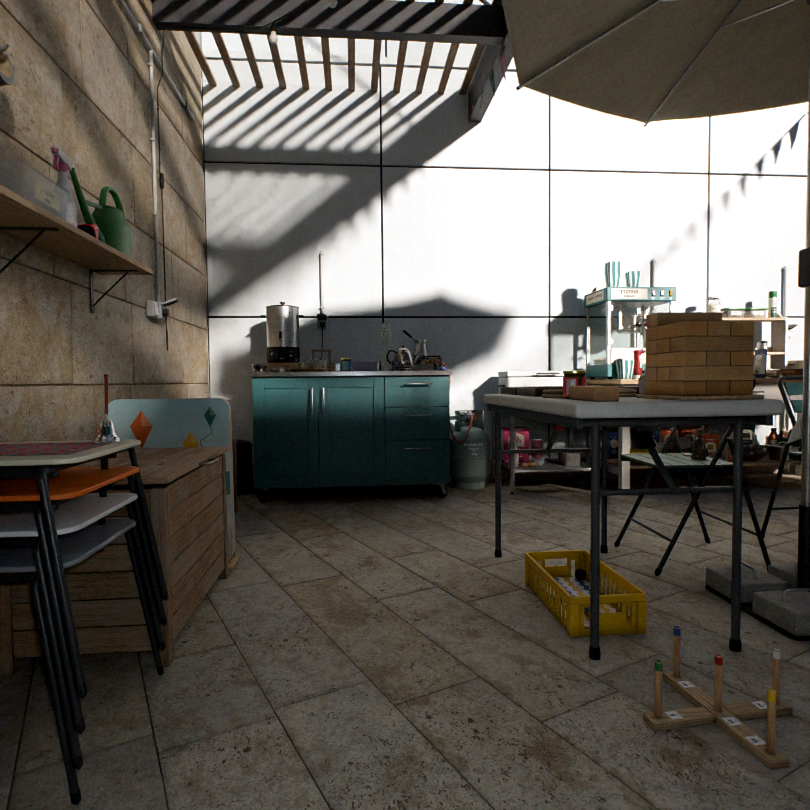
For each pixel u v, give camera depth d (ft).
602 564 6.752
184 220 12.137
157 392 10.304
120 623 5.201
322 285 14.056
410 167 14.285
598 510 5.244
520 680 4.947
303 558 8.436
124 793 3.630
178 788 3.670
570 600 5.725
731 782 3.671
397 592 7.040
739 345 5.251
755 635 5.763
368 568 7.956
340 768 3.843
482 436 13.568
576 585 6.889
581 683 4.888
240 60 13.787
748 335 5.259
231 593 7.062
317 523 10.516
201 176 13.588
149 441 7.902
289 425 12.059
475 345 14.560
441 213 14.340
